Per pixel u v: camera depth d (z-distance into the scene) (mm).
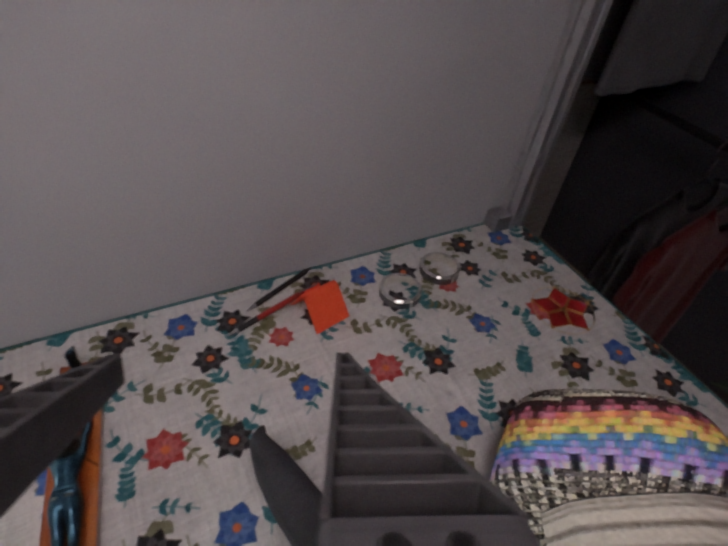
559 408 471
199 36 518
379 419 114
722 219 1219
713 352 1561
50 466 512
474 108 770
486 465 598
